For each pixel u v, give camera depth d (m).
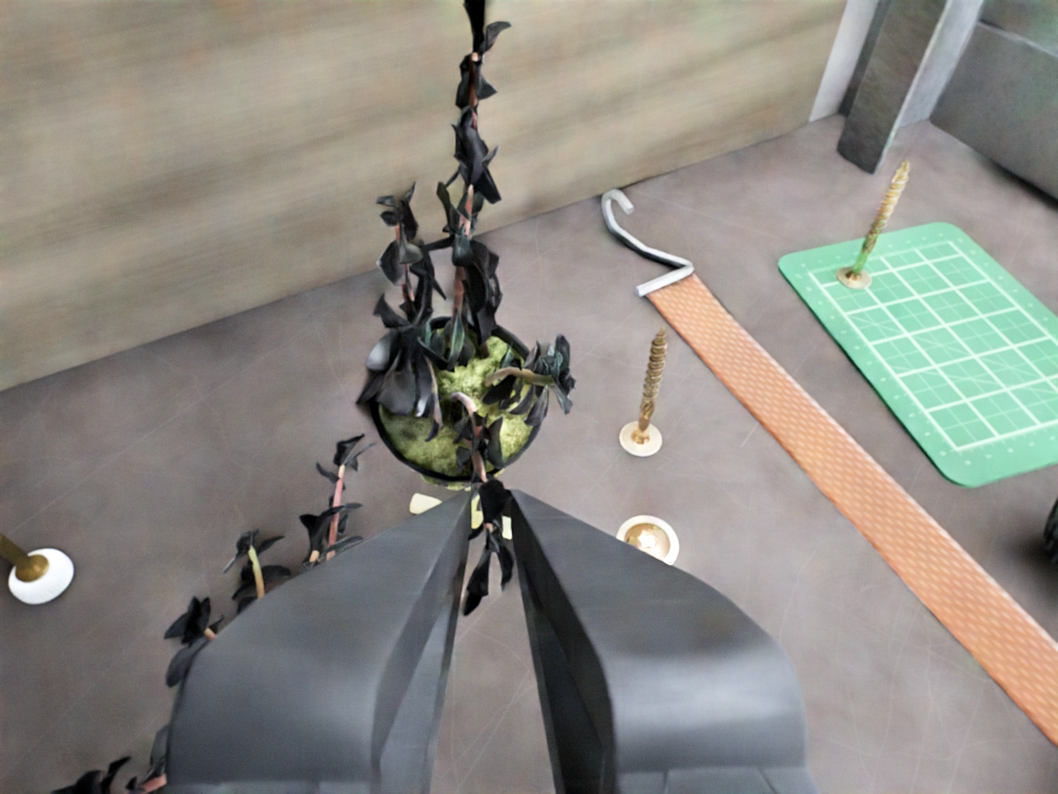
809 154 0.524
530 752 0.271
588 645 0.077
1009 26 0.464
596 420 0.371
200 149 0.346
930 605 0.304
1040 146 0.474
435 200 0.432
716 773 0.068
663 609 0.082
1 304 0.354
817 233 0.466
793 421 0.367
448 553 0.113
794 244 0.459
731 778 0.068
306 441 0.365
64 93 0.303
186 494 0.346
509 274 0.444
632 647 0.073
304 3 0.322
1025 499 0.338
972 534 0.326
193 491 0.347
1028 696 0.280
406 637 0.081
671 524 0.332
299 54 0.336
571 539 0.109
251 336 0.413
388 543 0.107
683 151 0.501
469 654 0.295
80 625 0.305
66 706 0.284
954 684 0.285
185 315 0.407
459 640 0.298
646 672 0.070
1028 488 0.341
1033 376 0.382
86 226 0.346
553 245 0.461
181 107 0.328
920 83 0.520
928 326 0.407
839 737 0.273
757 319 0.416
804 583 0.312
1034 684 0.283
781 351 0.400
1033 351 0.393
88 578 0.318
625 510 0.337
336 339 0.410
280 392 0.386
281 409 0.378
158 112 0.325
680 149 0.498
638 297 0.429
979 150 0.512
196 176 0.354
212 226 0.377
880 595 0.309
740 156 0.523
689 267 0.434
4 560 0.325
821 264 0.442
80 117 0.312
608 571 0.095
